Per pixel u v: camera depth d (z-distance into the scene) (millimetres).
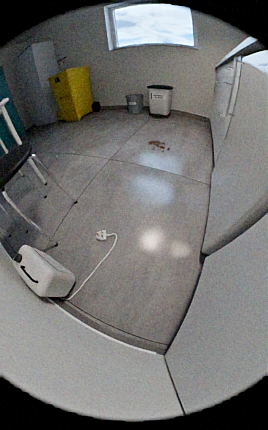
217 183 589
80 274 557
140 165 916
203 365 102
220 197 496
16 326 136
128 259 589
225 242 385
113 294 506
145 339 383
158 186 803
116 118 1506
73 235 666
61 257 603
